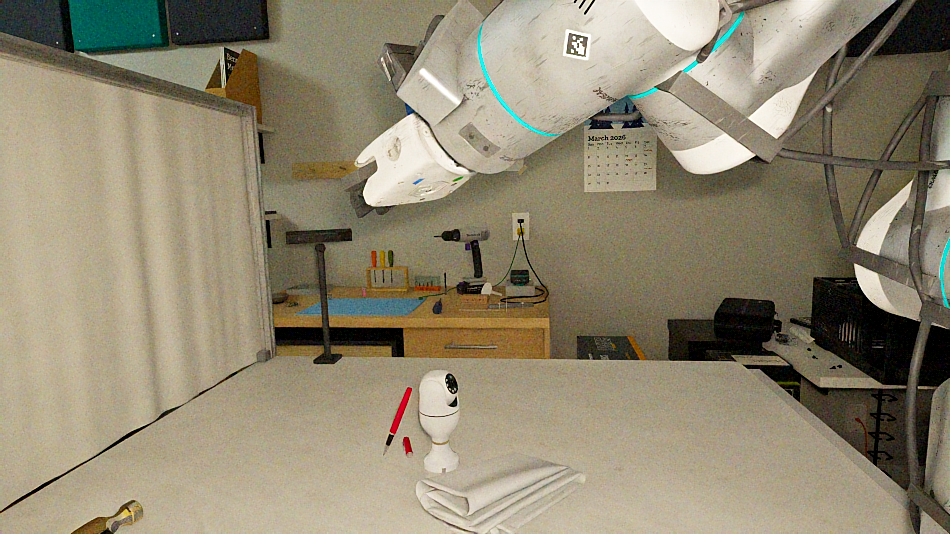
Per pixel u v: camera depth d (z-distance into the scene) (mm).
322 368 1399
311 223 2304
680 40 285
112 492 827
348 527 722
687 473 833
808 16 370
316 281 2339
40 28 2285
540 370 1333
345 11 2159
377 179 464
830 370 1474
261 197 1453
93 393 950
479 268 2064
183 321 1186
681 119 403
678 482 808
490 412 1087
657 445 926
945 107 449
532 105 342
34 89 850
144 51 2293
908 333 1329
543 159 2141
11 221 814
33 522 755
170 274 1147
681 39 284
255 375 1359
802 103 1990
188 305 1210
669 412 1061
